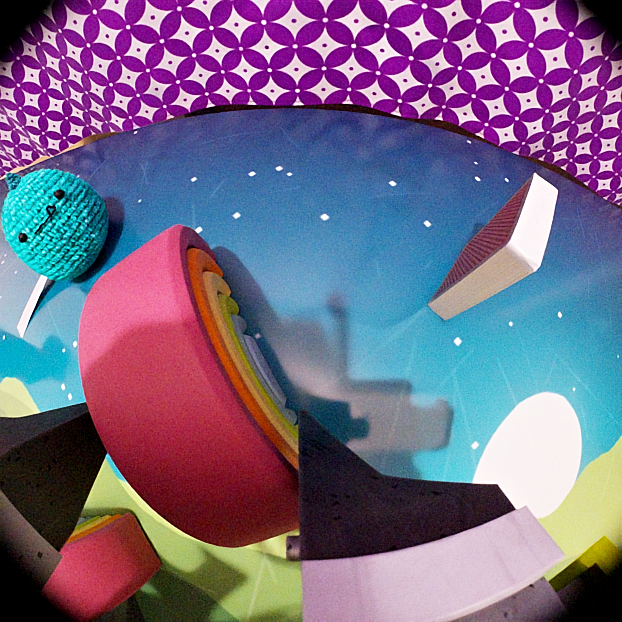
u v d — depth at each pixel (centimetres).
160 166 19.8
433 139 20.9
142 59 14.2
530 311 16.0
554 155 20.2
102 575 6.4
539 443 13.1
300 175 19.0
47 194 10.0
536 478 12.2
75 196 12.1
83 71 13.0
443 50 13.6
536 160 29.8
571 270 17.2
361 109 30.7
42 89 13.5
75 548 6.3
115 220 18.2
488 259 9.2
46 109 15.9
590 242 18.4
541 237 7.6
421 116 21.6
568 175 29.4
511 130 18.8
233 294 16.2
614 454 11.8
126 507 11.6
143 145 21.1
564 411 13.6
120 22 9.9
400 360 15.1
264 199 18.3
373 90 20.0
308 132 20.6
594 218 19.5
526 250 7.5
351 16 12.5
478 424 13.8
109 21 9.4
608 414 13.1
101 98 16.9
